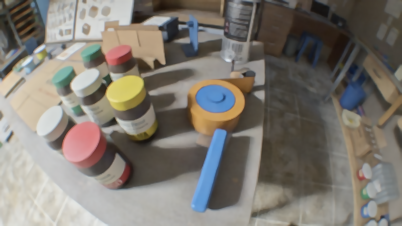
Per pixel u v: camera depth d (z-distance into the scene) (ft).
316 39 5.645
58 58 1.768
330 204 2.698
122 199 0.704
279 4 5.308
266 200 2.966
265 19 5.704
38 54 1.750
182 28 2.321
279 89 5.332
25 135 0.882
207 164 0.706
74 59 1.658
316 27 6.185
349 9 4.666
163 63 1.418
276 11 5.263
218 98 0.925
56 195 2.651
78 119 1.031
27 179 2.678
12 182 2.429
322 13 5.081
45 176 2.897
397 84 1.494
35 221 2.014
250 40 1.350
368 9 3.351
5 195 2.049
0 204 1.761
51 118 0.577
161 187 0.766
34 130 0.901
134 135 0.846
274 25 5.752
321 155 3.607
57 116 0.587
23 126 0.941
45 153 0.811
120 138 0.946
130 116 0.723
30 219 1.986
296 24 6.573
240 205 0.710
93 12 1.847
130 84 0.728
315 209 2.691
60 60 1.713
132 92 0.691
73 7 1.898
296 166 3.452
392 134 2.474
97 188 0.724
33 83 1.349
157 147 0.919
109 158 0.577
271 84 5.494
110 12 1.786
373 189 1.966
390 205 1.735
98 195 0.699
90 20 1.909
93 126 0.561
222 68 1.459
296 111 4.659
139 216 0.657
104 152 0.565
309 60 7.124
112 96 0.674
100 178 0.573
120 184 0.703
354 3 4.271
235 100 0.949
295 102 4.930
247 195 0.743
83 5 1.840
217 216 0.677
